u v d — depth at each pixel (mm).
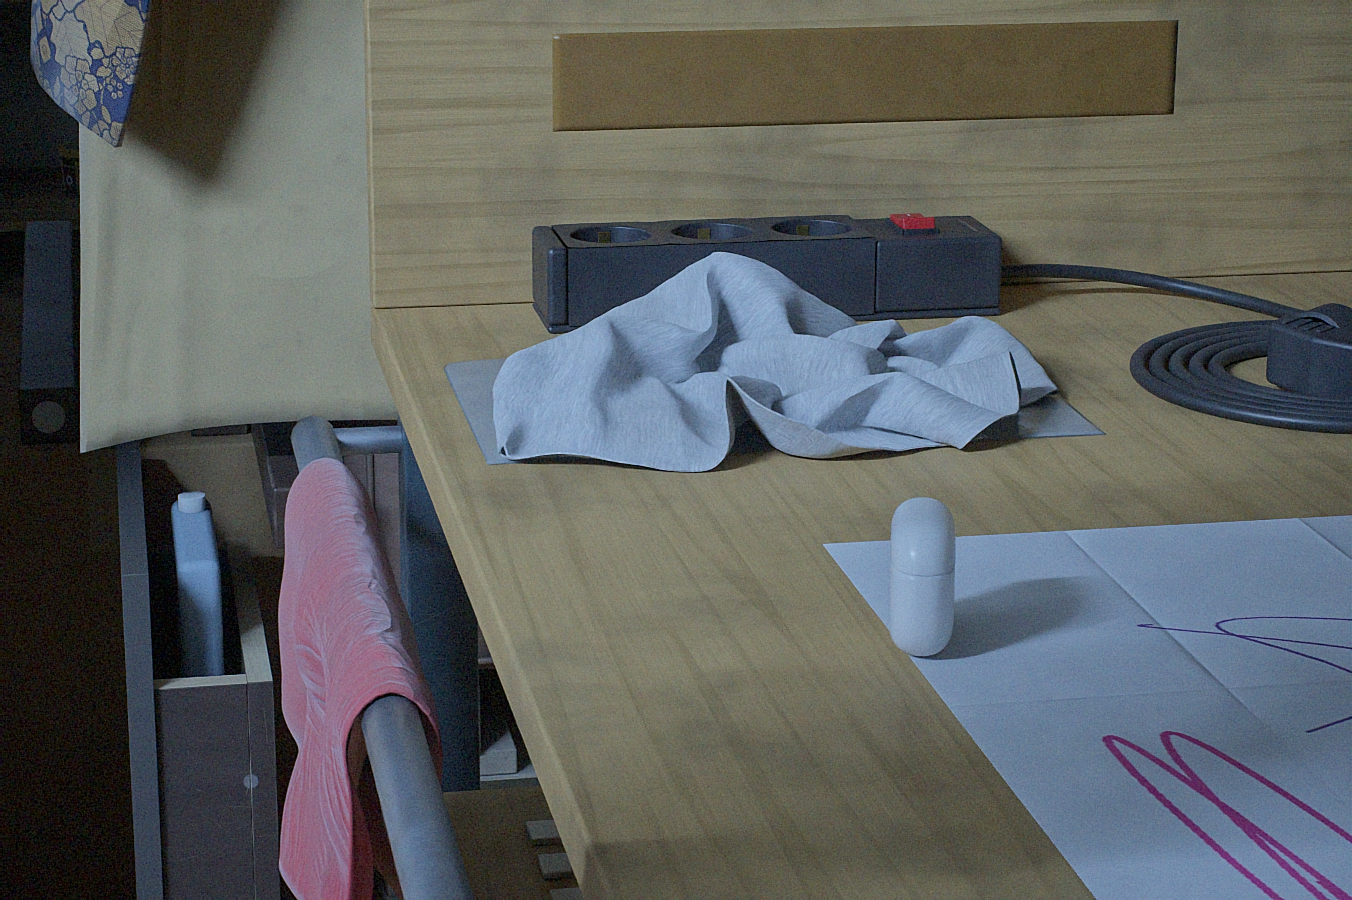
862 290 1444
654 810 870
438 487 1202
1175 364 1347
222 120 2173
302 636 1235
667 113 1468
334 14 2159
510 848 1431
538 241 1438
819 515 1147
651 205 1479
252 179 2188
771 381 1300
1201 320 1456
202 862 2197
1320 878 826
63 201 5319
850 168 1494
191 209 2189
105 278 2189
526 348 1288
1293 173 1540
